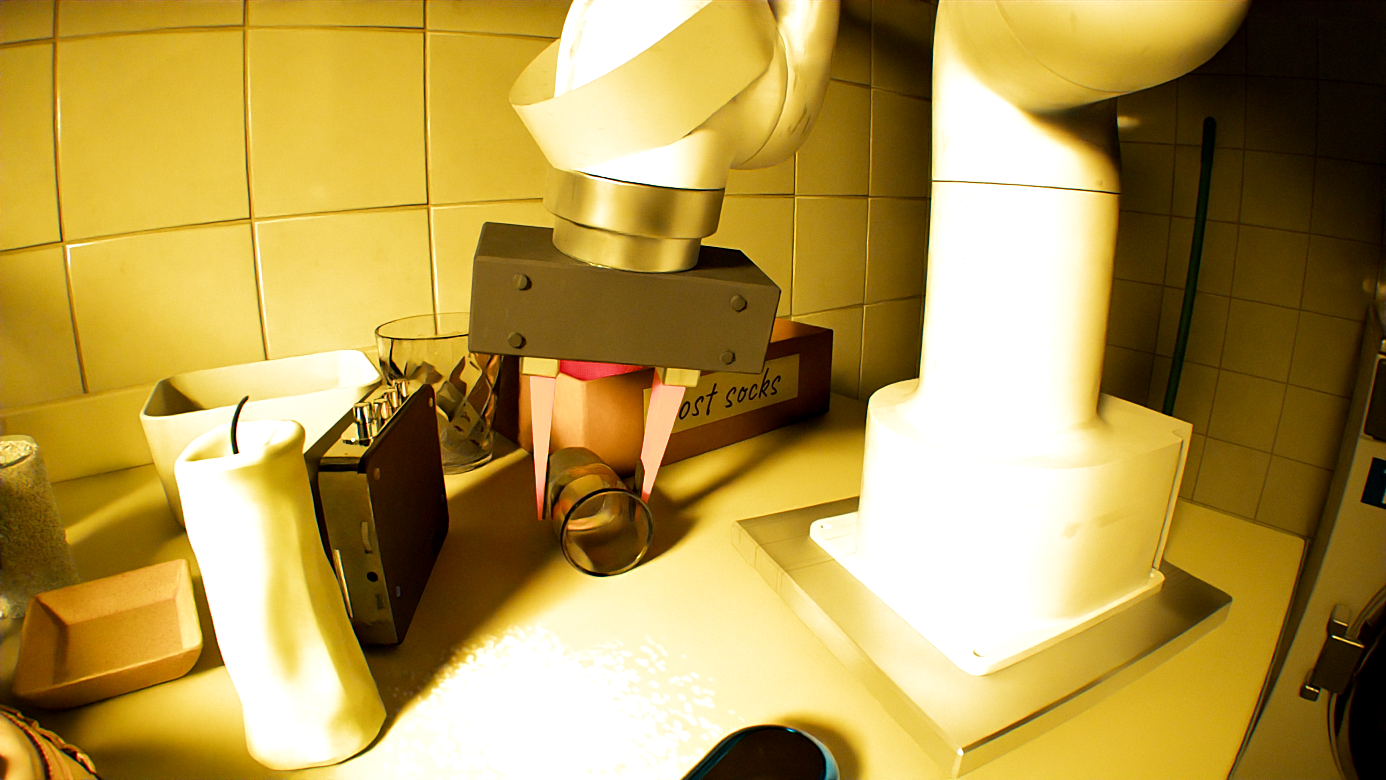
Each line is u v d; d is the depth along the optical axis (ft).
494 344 0.913
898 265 3.326
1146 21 0.455
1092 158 0.734
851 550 1.038
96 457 1.338
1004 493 0.778
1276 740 2.314
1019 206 0.763
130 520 1.159
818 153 2.820
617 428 1.421
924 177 3.331
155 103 1.364
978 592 0.818
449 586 1.044
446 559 1.124
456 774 0.672
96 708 0.663
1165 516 0.913
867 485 0.971
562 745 0.728
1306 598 2.381
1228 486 4.072
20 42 1.106
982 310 0.818
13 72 1.110
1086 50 0.521
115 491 1.277
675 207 0.871
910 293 3.439
